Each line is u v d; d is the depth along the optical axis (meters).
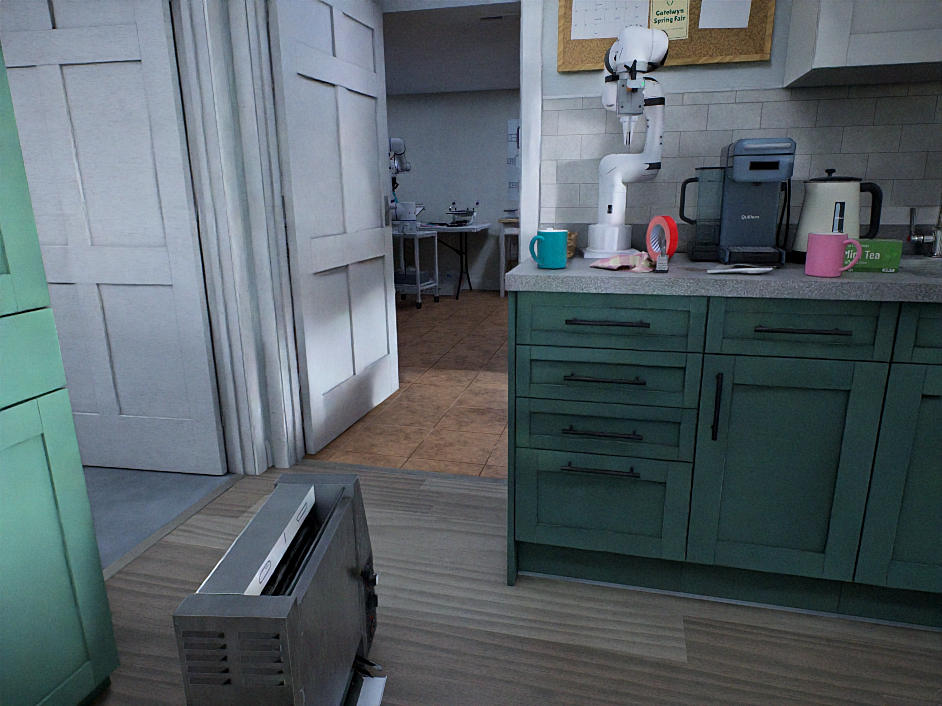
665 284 1.444
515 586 1.803
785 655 1.527
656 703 1.390
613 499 1.665
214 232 2.269
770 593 1.686
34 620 1.223
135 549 2.006
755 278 1.412
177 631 0.954
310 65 2.473
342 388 2.907
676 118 1.899
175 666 1.515
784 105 1.821
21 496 1.183
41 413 1.205
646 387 1.565
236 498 2.337
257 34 2.205
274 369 2.474
